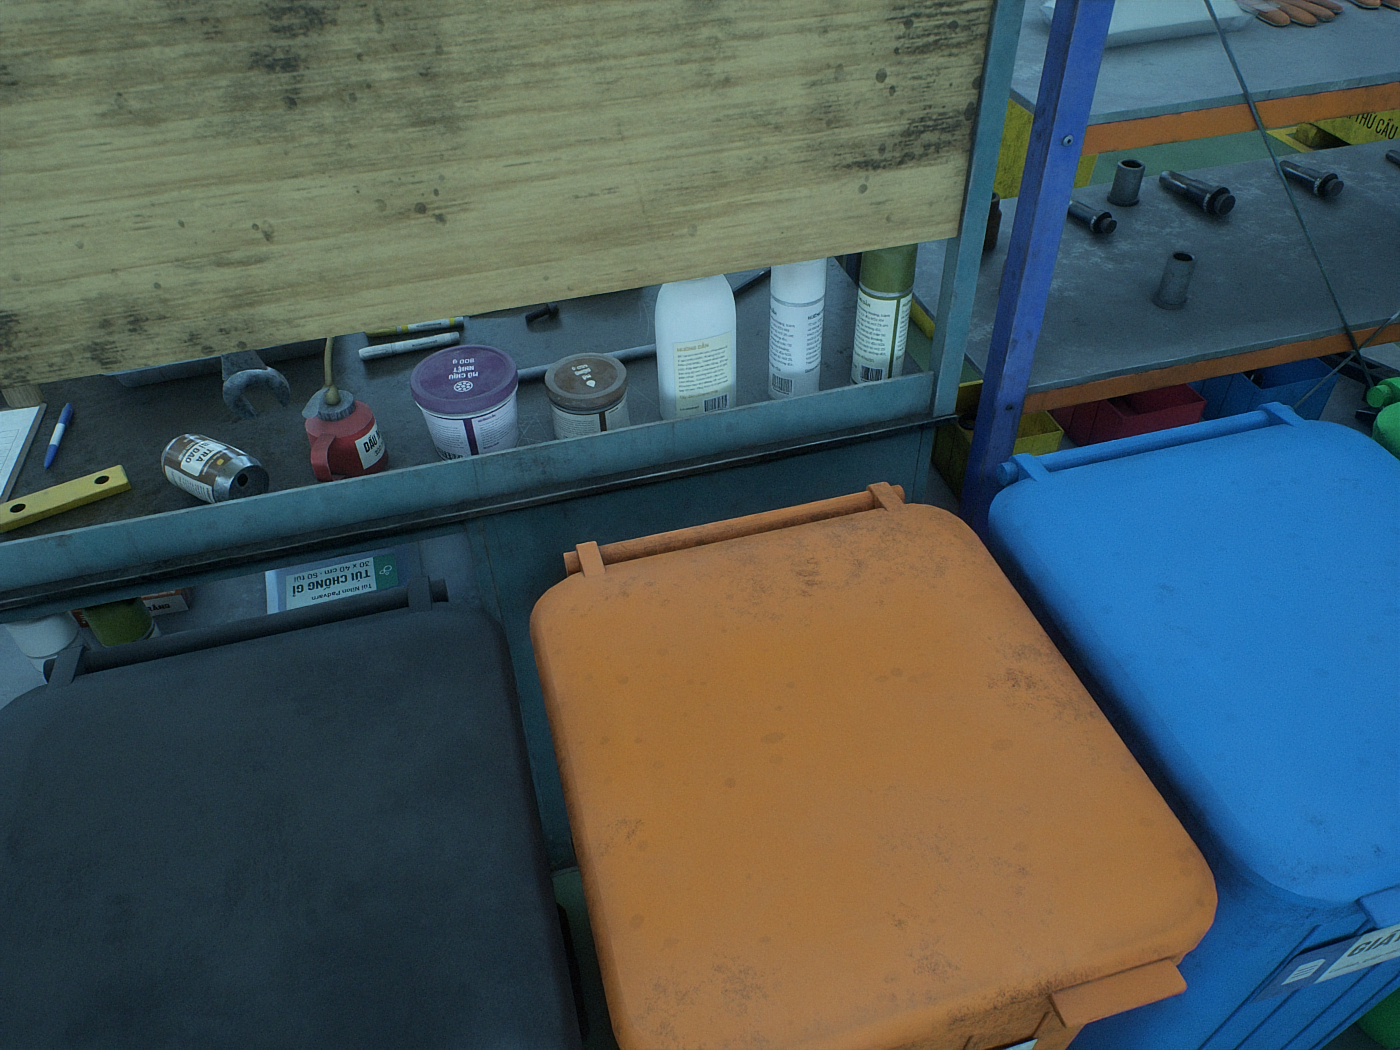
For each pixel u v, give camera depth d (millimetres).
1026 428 1723
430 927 768
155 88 835
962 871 791
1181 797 882
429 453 1264
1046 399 1326
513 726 926
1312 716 889
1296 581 1007
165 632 1501
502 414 1203
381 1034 712
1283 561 1028
